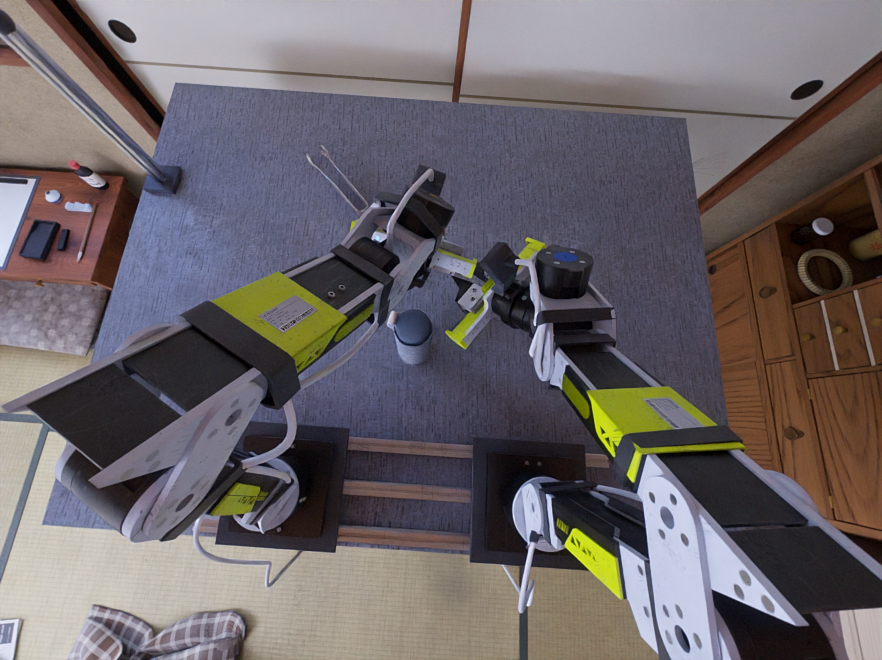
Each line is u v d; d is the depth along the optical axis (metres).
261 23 0.836
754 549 0.172
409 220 0.395
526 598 0.501
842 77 0.832
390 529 0.586
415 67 0.914
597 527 0.302
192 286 0.692
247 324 0.240
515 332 0.680
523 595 0.443
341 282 0.318
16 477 1.340
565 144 0.789
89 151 1.212
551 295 0.410
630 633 1.249
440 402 0.646
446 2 0.769
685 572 0.196
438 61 0.895
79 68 0.912
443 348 0.670
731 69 0.831
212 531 0.569
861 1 0.690
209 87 0.811
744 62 0.814
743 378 1.200
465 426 0.636
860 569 0.162
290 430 0.254
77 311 1.398
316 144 0.778
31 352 1.456
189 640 1.191
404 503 0.603
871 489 0.842
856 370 0.887
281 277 0.287
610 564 0.274
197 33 0.868
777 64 0.814
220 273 0.700
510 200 0.751
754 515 0.190
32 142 1.188
